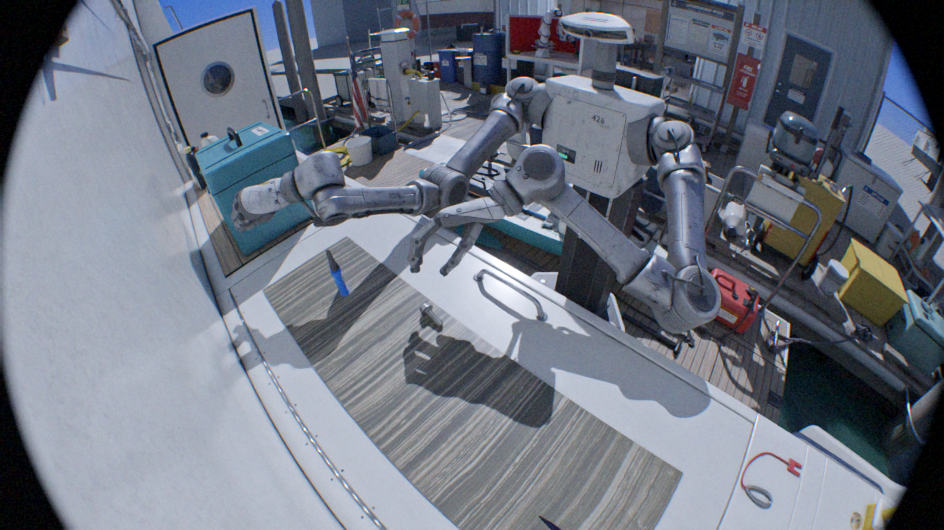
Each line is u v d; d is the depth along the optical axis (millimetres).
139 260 272
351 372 535
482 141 835
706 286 458
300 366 545
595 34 597
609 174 798
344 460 426
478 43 4728
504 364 543
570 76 835
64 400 69
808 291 1640
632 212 1047
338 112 4916
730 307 1519
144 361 179
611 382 508
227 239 842
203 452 186
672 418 448
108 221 213
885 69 1633
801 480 315
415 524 363
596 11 8361
